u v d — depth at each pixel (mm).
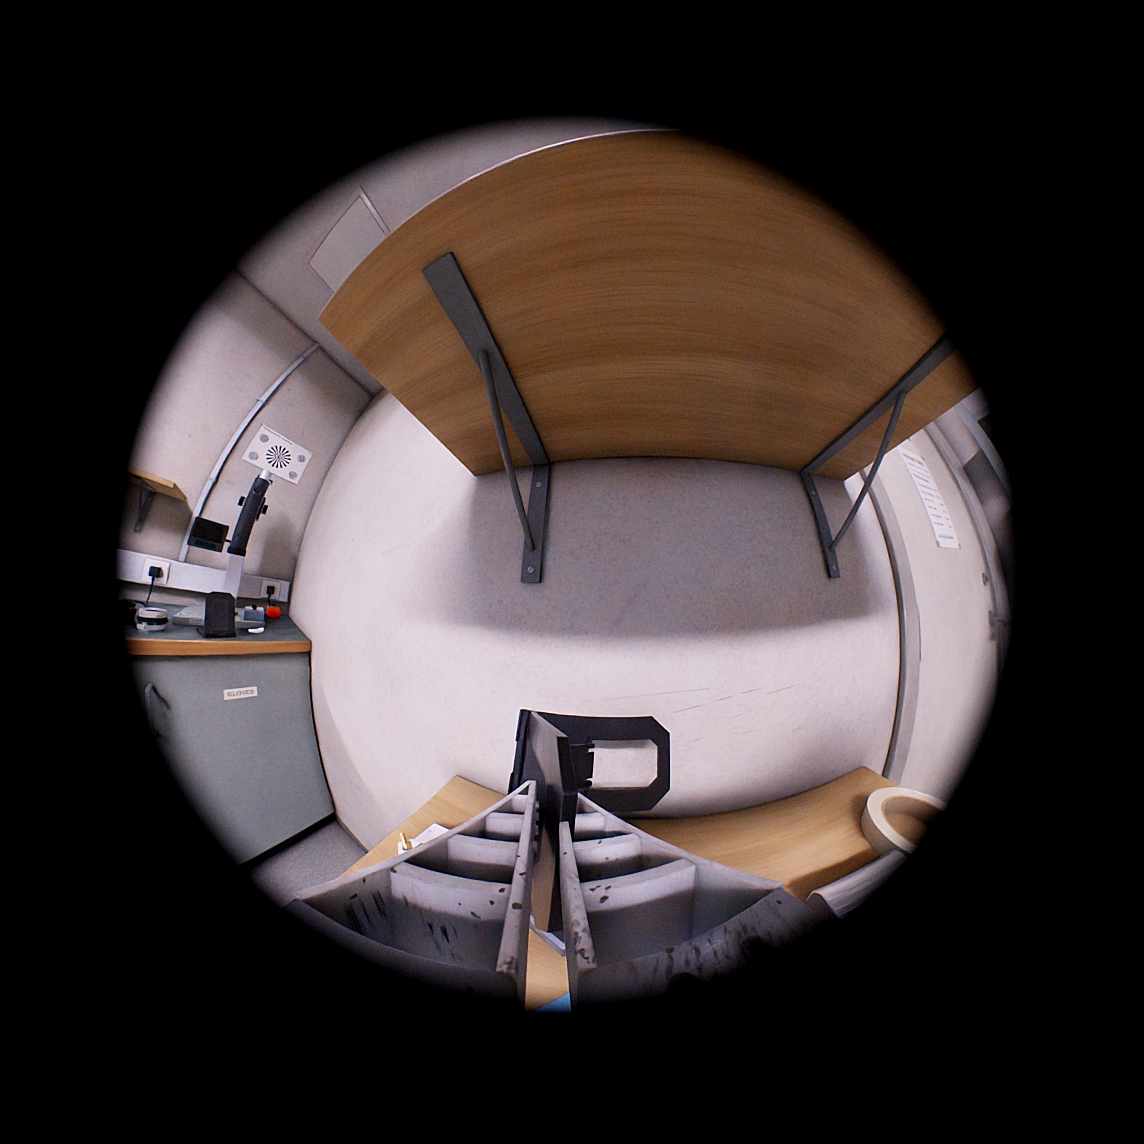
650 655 184
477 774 182
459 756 193
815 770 84
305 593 420
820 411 89
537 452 232
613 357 113
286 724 195
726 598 179
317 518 524
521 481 265
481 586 241
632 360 113
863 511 136
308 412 447
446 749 198
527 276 55
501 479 274
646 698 174
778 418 121
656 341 94
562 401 161
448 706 214
